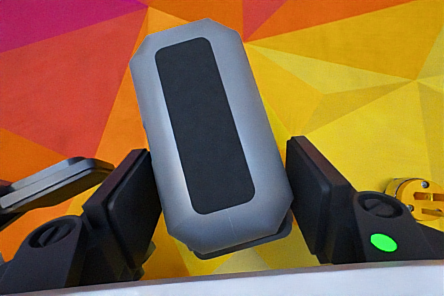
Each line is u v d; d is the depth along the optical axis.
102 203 0.058
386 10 0.237
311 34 0.245
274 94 0.242
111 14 0.287
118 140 0.262
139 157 0.085
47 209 0.264
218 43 0.085
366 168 0.219
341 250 0.058
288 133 0.235
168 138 0.080
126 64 0.274
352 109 0.228
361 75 0.232
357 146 0.223
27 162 0.276
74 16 0.294
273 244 0.223
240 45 0.091
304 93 0.238
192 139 0.079
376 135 0.222
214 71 0.082
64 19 0.296
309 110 0.235
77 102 0.277
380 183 0.216
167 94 0.082
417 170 0.213
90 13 0.291
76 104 0.277
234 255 0.226
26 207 0.102
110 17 0.286
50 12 0.301
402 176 0.214
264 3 0.258
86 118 0.272
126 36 0.279
